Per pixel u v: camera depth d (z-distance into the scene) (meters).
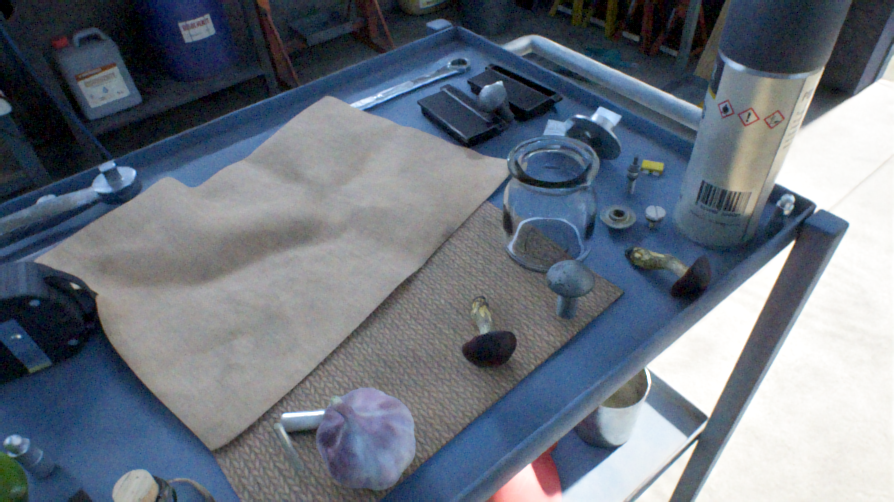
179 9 1.993
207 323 0.420
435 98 0.609
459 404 0.369
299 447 0.353
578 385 0.377
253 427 0.364
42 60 1.759
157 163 0.578
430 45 0.715
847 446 1.242
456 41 0.734
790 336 1.448
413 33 2.772
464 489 0.315
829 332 1.451
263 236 0.473
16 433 0.372
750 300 1.535
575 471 0.673
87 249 0.460
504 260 0.456
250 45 2.641
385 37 2.756
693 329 1.478
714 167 0.414
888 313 1.483
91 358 0.412
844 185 1.842
